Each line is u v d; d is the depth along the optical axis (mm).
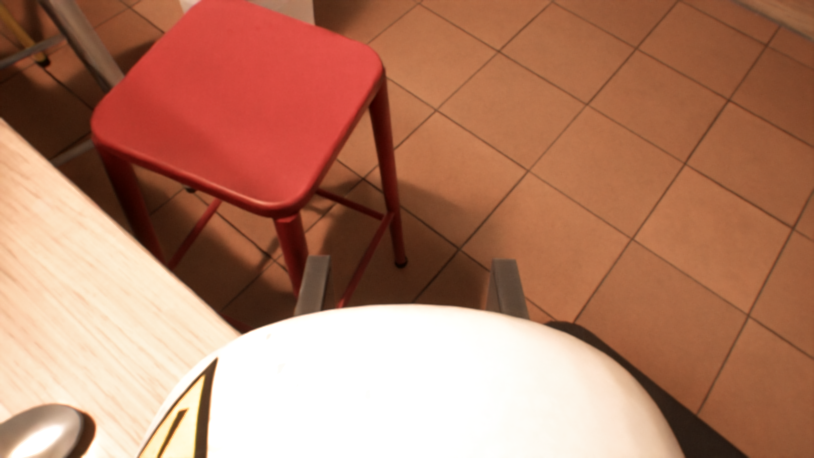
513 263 102
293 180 613
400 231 1133
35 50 1192
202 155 621
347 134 662
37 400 240
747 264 1353
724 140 1542
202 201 1340
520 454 55
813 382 1219
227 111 654
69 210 286
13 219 281
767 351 1247
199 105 655
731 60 1701
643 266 1332
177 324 261
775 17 1786
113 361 250
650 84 1629
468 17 1718
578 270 1315
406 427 56
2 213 283
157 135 630
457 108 1536
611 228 1378
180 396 70
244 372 67
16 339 252
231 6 740
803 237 1403
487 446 55
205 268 1256
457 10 1731
